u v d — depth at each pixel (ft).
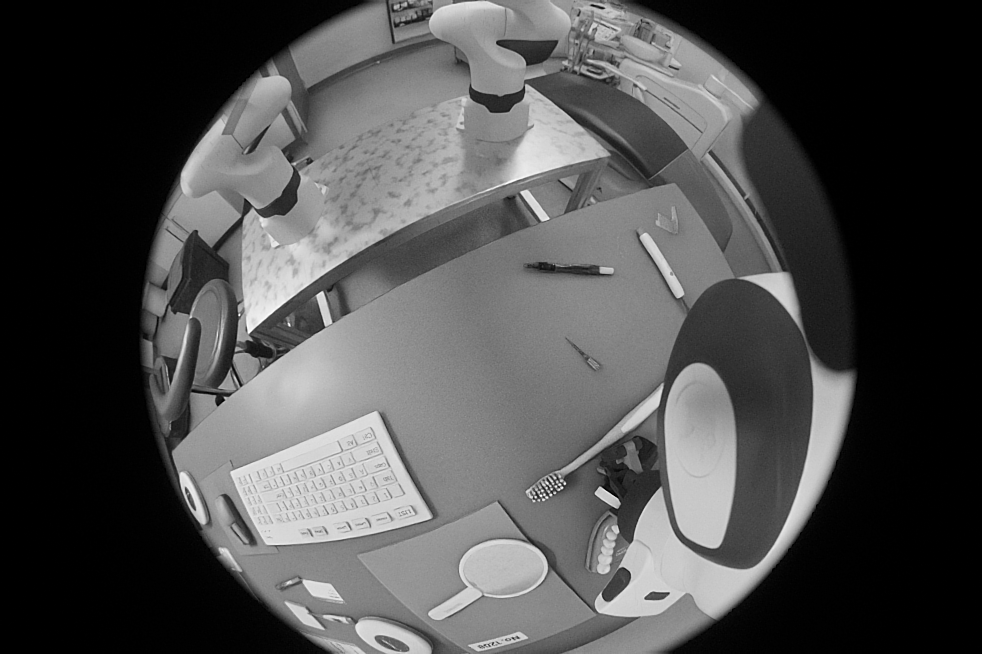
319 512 0.946
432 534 0.994
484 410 1.130
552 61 5.373
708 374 0.237
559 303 1.224
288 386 1.102
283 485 0.954
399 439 1.091
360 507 0.983
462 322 1.193
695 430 0.253
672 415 0.307
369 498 0.986
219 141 0.523
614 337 1.206
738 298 0.217
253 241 1.653
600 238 1.297
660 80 2.550
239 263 3.781
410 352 1.161
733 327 0.211
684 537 0.240
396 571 0.933
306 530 0.907
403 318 1.187
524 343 1.186
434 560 0.963
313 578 0.870
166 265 2.396
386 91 4.804
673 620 0.666
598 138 3.066
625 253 1.288
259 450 1.019
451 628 0.852
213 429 0.999
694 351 0.262
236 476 0.927
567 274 1.251
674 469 0.288
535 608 0.909
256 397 1.075
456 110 1.948
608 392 1.160
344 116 4.594
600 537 0.957
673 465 0.292
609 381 1.169
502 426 1.120
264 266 1.611
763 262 4.268
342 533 0.943
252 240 1.654
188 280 2.194
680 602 0.796
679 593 0.331
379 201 1.723
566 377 1.166
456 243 3.923
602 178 3.578
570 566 0.990
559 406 1.143
